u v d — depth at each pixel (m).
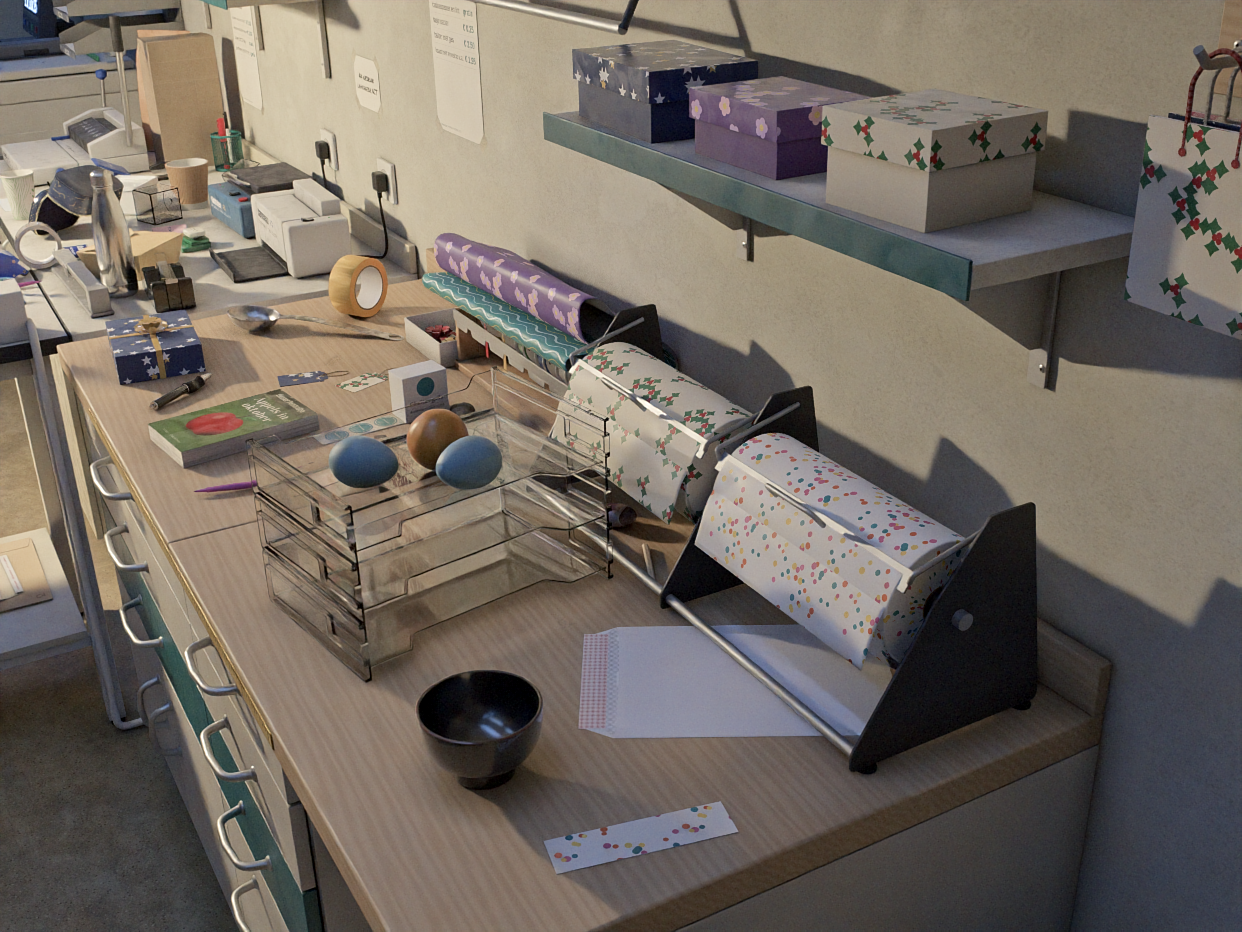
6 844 2.586
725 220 1.734
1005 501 1.445
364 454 1.507
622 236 2.051
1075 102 1.240
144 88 3.770
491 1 2.021
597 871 1.190
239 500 1.866
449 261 2.233
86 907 2.429
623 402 1.686
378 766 1.330
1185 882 1.340
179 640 2.045
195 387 2.218
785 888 1.230
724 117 1.404
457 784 1.303
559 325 1.948
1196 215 1.037
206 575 1.679
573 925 1.132
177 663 2.132
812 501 1.398
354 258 2.516
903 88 1.436
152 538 2.049
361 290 2.589
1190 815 1.315
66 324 2.617
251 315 2.527
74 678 3.093
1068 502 1.364
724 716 1.386
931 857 1.325
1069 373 1.323
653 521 1.783
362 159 3.018
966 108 1.212
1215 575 1.223
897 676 1.282
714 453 1.567
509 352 2.092
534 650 1.511
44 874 2.509
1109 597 1.344
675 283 1.945
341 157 3.145
